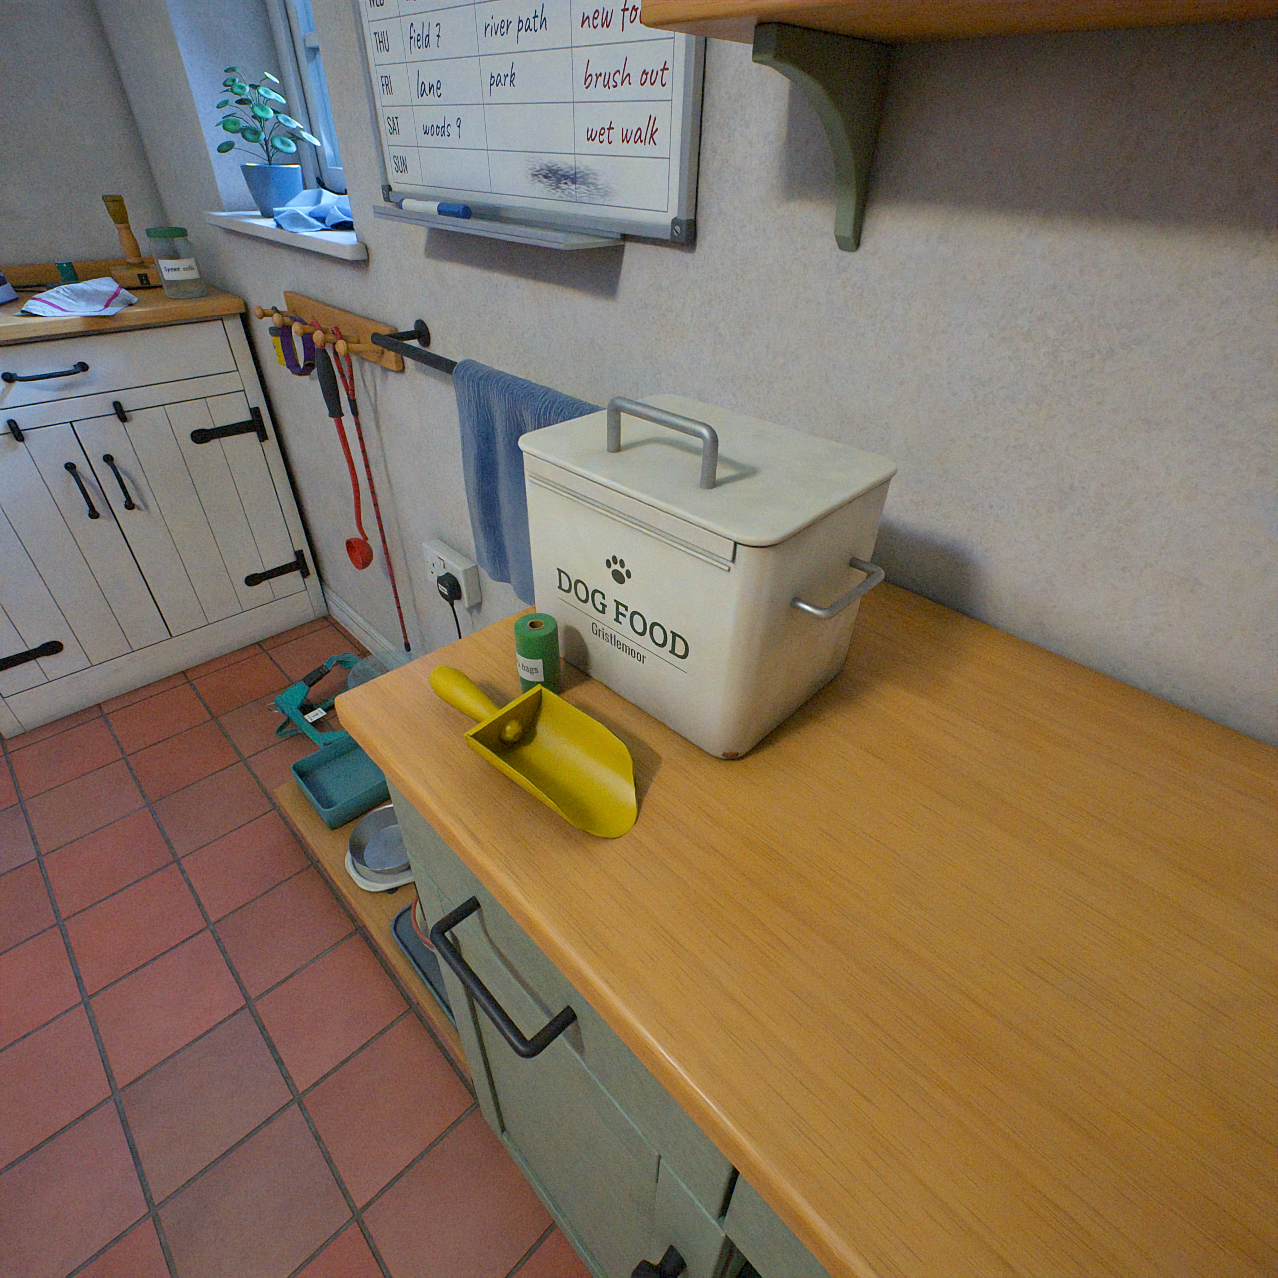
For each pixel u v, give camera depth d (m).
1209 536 0.470
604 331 0.808
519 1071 0.685
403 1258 0.914
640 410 0.416
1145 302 0.445
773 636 0.413
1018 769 0.462
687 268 0.689
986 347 0.523
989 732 0.491
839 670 0.532
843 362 0.610
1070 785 0.451
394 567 1.617
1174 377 0.450
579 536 0.460
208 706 1.784
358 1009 1.173
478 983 0.452
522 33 0.705
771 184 0.592
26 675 1.639
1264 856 0.409
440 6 0.772
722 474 0.424
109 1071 1.089
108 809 1.505
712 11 0.402
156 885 1.356
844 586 0.464
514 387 0.834
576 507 0.449
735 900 0.377
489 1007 0.440
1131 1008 0.334
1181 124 0.401
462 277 0.966
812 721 0.496
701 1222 0.425
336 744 1.428
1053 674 0.547
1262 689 0.484
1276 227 0.391
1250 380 0.424
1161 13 0.353
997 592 0.593
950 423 0.565
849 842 0.410
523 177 0.787
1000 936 0.363
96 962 1.229
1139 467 0.483
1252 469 0.440
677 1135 0.390
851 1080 0.306
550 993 0.462
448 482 1.246
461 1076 1.095
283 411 1.738
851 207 0.536
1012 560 0.573
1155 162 0.415
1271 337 0.410
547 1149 0.748
